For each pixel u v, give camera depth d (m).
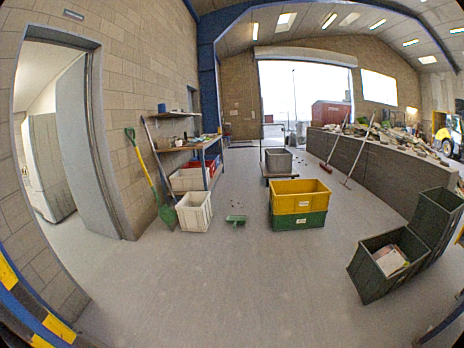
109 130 1.210
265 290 0.938
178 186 2.235
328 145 3.551
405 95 6.476
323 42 6.649
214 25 3.585
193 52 3.531
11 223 0.254
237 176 3.328
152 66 1.821
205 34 3.708
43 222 1.519
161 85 2.141
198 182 2.197
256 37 5.999
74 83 0.970
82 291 0.638
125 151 1.457
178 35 2.506
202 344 0.560
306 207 1.474
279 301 0.829
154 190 1.663
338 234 1.351
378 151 1.777
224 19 3.491
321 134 3.891
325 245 1.256
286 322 0.663
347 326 0.489
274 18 4.452
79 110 1.049
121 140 1.390
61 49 0.901
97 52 0.896
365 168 2.152
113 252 1.282
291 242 1.391
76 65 0.905
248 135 8.970
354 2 2.405
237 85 8.158
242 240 1.509
